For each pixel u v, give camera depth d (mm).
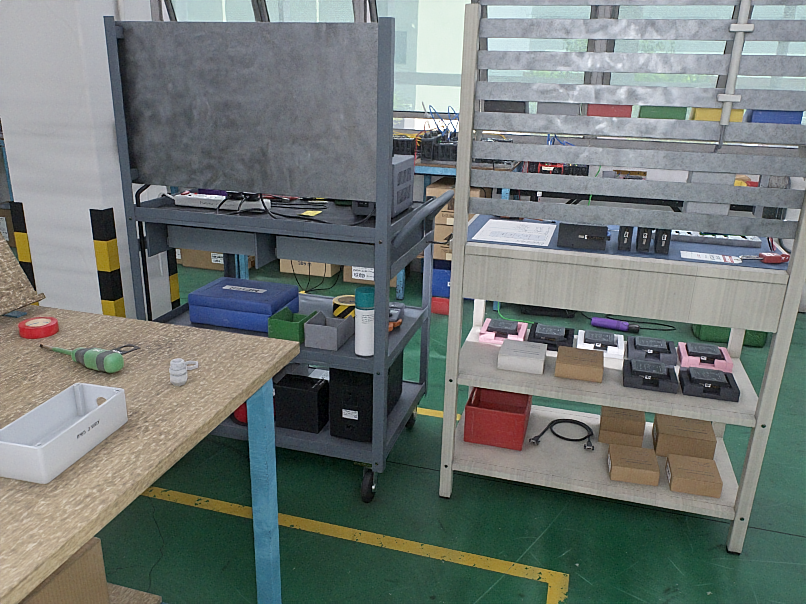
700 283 1682
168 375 1035
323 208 2117
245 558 1812
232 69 1765
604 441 2184
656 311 1734
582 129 1668
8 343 1137
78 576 1240
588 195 3640
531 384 1920
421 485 2157
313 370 2579
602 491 1935
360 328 1945
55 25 1930
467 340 2229
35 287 2252
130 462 803
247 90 1771
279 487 2126
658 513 2049
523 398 2387
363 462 2018
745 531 1848
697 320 1713
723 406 1820
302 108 1744
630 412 2182
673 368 1974
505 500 2092
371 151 1729
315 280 4268
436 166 3623
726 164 1603
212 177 1880
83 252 2154
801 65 1499
